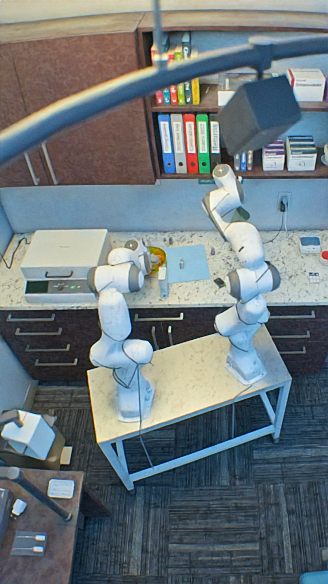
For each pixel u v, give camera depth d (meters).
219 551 2.137
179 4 1.658
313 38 0.765
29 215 2.440
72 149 1.784
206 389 1.957
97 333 2.356
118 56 1.508
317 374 2.911
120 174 1.887
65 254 2.114
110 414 1.861
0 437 2.132
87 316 2.238
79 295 2.103
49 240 2.187
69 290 2.102
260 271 1.522
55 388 2.790
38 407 2.688
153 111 1.739
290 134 2.118
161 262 2.337
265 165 1.993
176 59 1.614
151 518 2.247
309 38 0.762
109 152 1.803
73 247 2.152
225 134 0.863
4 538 1.501
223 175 1.652
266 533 2.208
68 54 1.484
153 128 1.783
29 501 1.613
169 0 1.643
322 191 2.397
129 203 2.407
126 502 2.302
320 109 1.760
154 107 1.727
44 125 0.515
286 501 2.331
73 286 2.106
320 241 2.528
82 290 2.105
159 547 2.139
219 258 2.405
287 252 2.453
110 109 0.591
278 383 1.991
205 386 1.968
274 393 2.802
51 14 1.638
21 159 1.803
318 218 2.544
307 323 2.364
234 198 1.663
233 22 1.524
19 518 1.559
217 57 0.683
